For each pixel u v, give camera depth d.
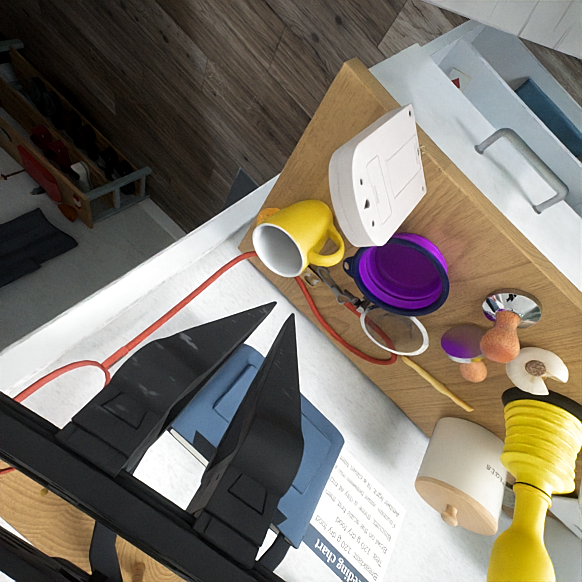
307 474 0.440
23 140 1.851
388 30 0.974
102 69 1.810
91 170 2.010
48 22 1.827
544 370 0.398
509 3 0.244
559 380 0.403
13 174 2.009
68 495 0.091
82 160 1.994
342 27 1.035
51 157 1.987
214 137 1.635
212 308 0.630
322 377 0.680
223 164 1.718
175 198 2.200
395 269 0.471
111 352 0.529
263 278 0.708
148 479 0.490
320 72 1.151
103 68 1.800
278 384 0.123
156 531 0.084
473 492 0.517
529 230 0.409
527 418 0.450
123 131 2.059
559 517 0.598
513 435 0.447
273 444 0.099
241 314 0.140
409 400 0.669
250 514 0.093
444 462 0.557
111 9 1.520
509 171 0.449
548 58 0.832
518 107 0.647
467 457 0.552
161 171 2.094
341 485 0.611
